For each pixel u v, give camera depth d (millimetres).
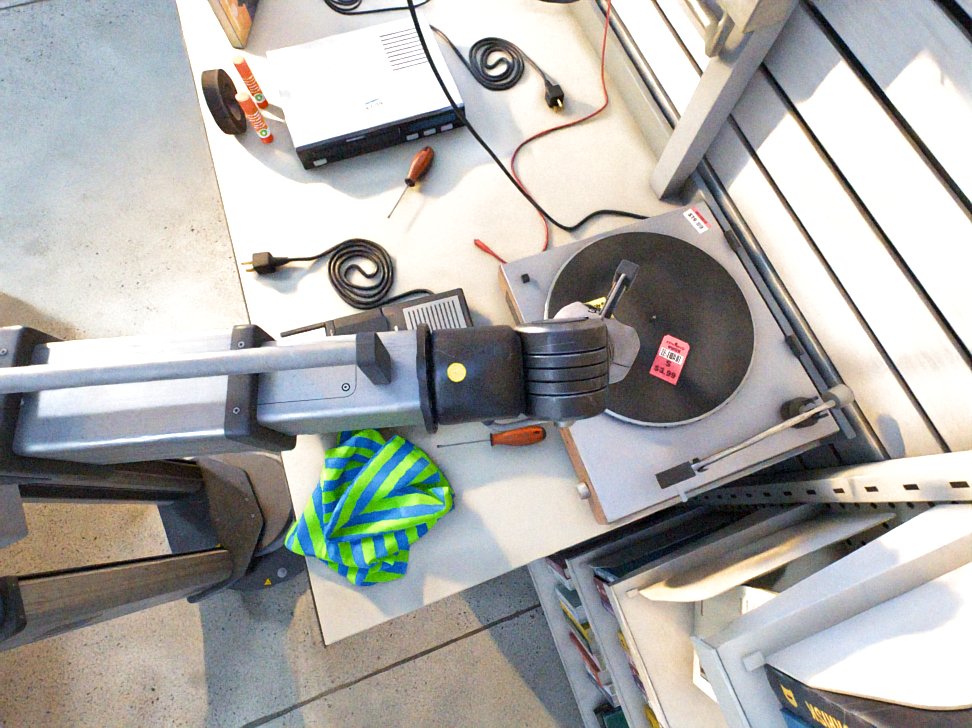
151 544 1370
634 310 599
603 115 795
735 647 332
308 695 1262
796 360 600
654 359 580
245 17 820
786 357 601
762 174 607
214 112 703
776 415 577
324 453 614
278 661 1285
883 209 475
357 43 773
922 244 451
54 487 862
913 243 458
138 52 1946
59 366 263
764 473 816
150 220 1702
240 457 1311
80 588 762
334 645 1300
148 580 909
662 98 745
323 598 561
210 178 1762
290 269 695
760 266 663
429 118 735
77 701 1248
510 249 712
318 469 607
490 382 312
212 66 812
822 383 603
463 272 699
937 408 489
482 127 782
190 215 1712
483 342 313
